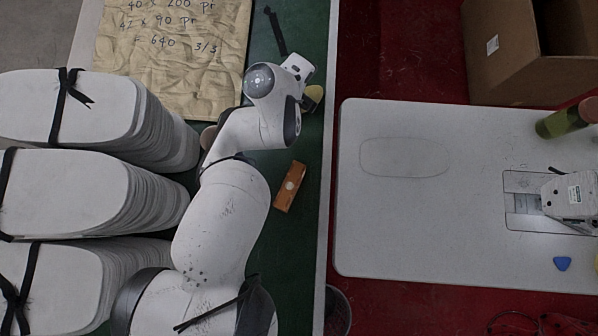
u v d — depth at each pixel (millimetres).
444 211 906
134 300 376
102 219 520
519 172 931
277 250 875
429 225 898
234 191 419
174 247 374
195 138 921
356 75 1823
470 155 942
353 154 943
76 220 520
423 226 897
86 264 530
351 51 1856
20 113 584
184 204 826
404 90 1802
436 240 889
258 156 932
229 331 360
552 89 1567
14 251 535
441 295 1567
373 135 955
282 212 897
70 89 583
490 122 964
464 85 1809
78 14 1913
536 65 1344
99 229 535
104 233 606
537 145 948
